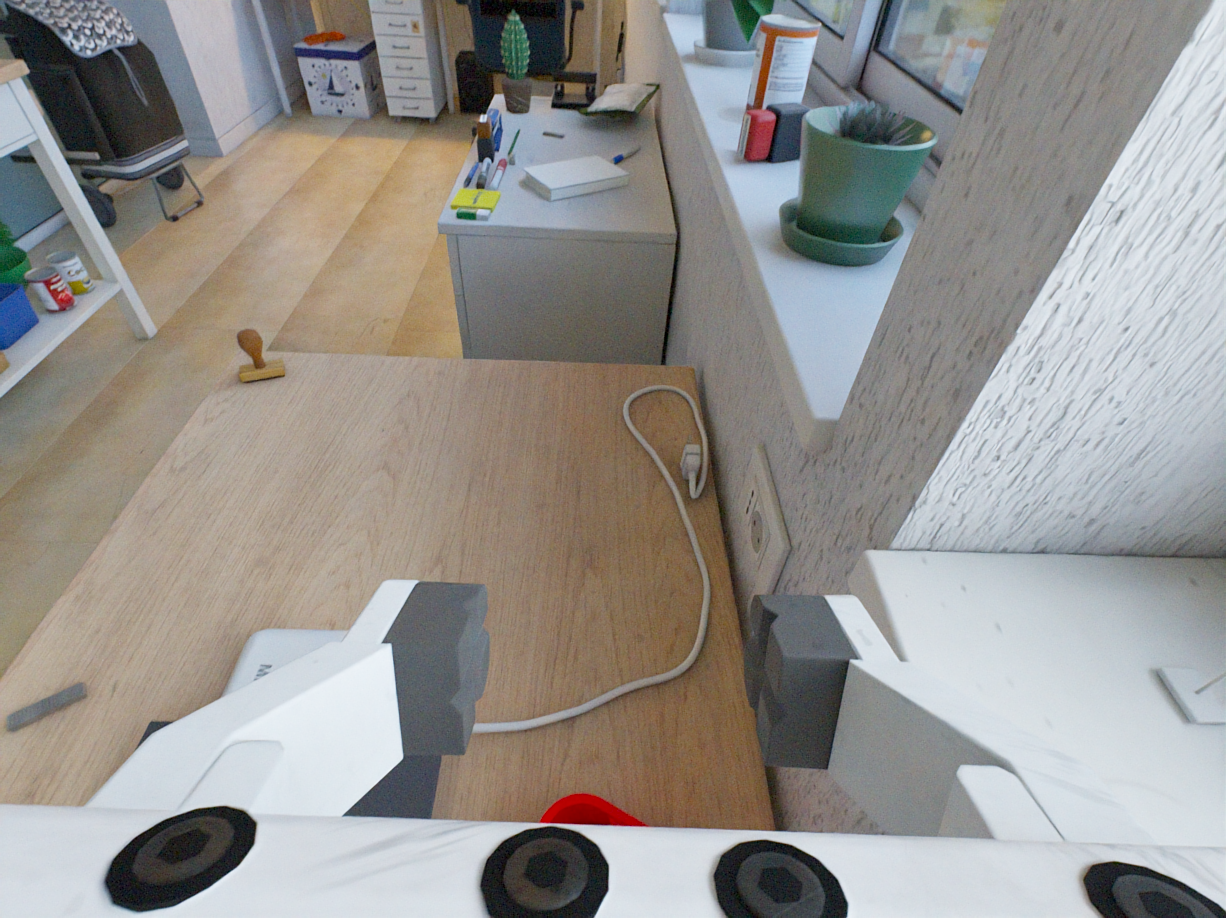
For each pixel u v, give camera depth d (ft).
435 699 0.260
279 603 1.877
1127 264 0.699
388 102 12.157
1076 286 0.718
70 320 5.859
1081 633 0.955
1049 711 0.862
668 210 3.798
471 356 4.171
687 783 1.570
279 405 2.524
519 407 2.592
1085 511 1.000
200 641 1.777
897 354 1.053
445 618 0.267
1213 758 0.826
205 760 0.187
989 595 0.997
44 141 5.466
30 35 7.207
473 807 1.506
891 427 1.066
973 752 0.206
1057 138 0.702
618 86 4.992
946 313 0.911
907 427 1.013
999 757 0.199
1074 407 0.846
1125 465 0.927
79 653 1.733
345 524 2.105
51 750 1.550
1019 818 0.177
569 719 1.671
